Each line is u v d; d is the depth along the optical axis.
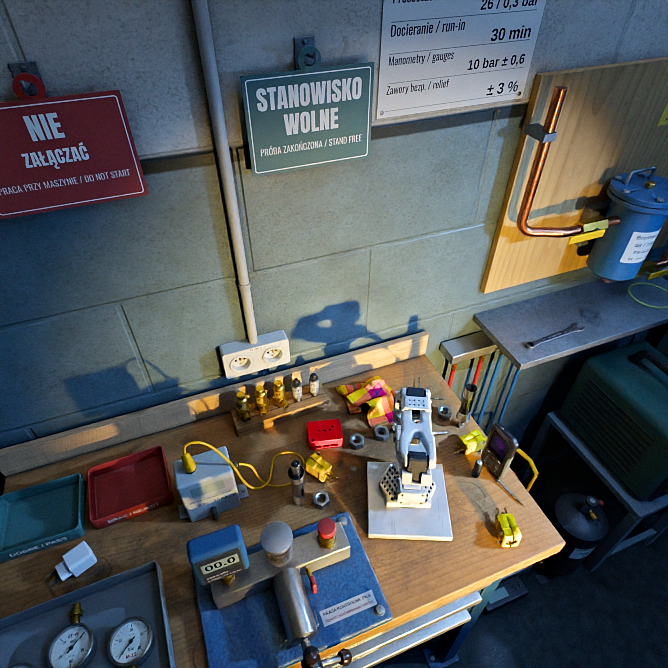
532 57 0.852
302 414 1.105
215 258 0.880
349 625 0.778
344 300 1.065
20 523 0.922
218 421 1.101
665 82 0.976
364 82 0.749
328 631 0.771
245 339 1.031
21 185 0.667
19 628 0.789
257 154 0.760
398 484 0.907
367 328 1.152
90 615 0.803
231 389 1.080
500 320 1.247
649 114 1.016
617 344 1.675
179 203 0.790
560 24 0.831
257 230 0.874
